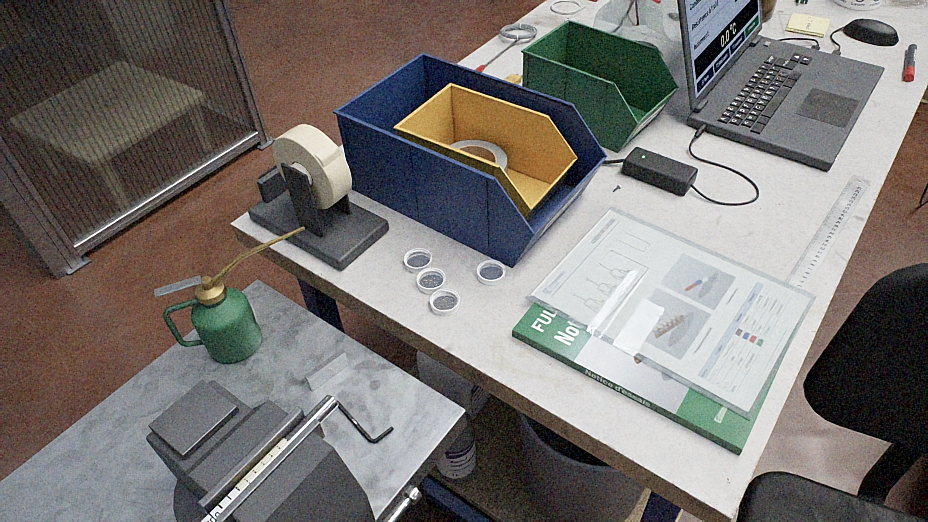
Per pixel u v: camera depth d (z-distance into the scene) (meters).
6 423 1.745
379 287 0.902
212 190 2.418
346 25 3.330
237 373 0.869
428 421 0.808
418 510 0.972
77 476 0.772
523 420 1.129
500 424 1.504
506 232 0.877
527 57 1.105
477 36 3.199
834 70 1.221
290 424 0.627
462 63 1.330
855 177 1.033
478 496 1.385
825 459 1.597
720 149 1.098
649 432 0.733
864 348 0.893
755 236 0.948
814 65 1.236
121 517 0.735
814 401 0.984
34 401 1.791
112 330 1.960
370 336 1.911
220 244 2.210
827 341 1.845
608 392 0.771
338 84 2.922
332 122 2.709
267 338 0.909
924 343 0.851
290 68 3.038
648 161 1.033
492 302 0.876
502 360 0.809
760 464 1.593
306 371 0.867
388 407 0.824
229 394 0.711
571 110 0.942
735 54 1.227
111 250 2.207
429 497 1.430
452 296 0.879
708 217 0.980
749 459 0.706
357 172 1.013
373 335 1.914
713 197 1.012
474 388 1.422
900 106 1.169
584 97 1.077
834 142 1.066
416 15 3.384
